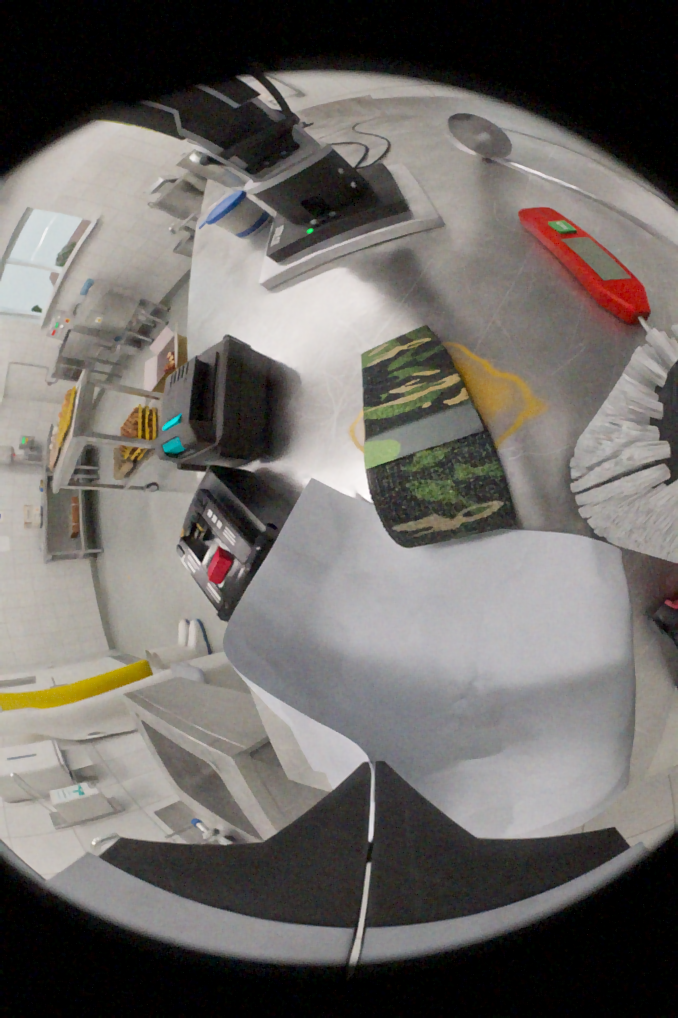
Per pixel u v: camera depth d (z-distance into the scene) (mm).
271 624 147
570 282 92
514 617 104
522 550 115
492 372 132
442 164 105
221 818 344
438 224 129
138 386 2649
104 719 934
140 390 1482
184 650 1629
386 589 150
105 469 3169
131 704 502
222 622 1684
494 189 92
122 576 2746
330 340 193
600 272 67
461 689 103
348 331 184
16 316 1554
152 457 1611
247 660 125
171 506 2023
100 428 3528
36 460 2906
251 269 255
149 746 492
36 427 3039
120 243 1436
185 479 1909
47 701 975
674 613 61
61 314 1840
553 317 106
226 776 292
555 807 61
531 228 86
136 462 1767
